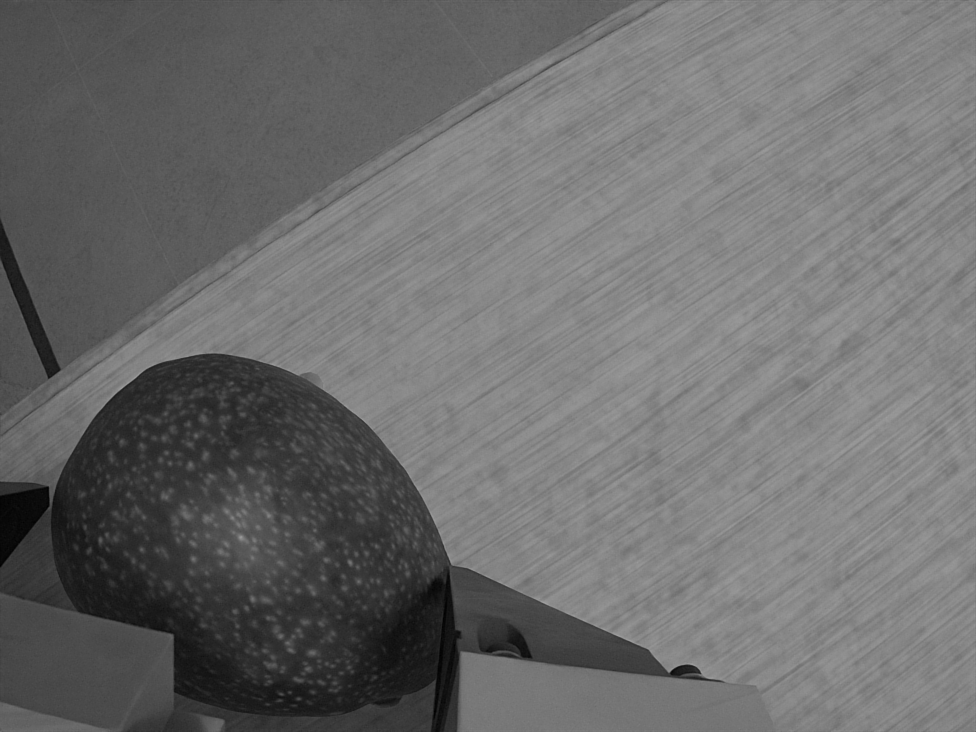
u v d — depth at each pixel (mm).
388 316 215
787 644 191
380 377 212
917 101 215
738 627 193
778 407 203
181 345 219
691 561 197
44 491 155
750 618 193
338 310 217
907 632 189
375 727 196
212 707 199
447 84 1218
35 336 1196
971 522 193
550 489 204
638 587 197
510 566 201
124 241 1215
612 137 220
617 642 122
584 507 202
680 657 193
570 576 199
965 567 191
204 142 1235
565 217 217
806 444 200
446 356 212
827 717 187
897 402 200
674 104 221
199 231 1206
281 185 1208
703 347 207
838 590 193
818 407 202
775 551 196
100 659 68
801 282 208
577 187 218
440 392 210
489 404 209
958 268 205
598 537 200
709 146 217
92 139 1257
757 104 219
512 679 96
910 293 205
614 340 209
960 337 202
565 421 206
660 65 223
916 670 187
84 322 1195
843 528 196
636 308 210
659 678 101
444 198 220
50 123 1272
